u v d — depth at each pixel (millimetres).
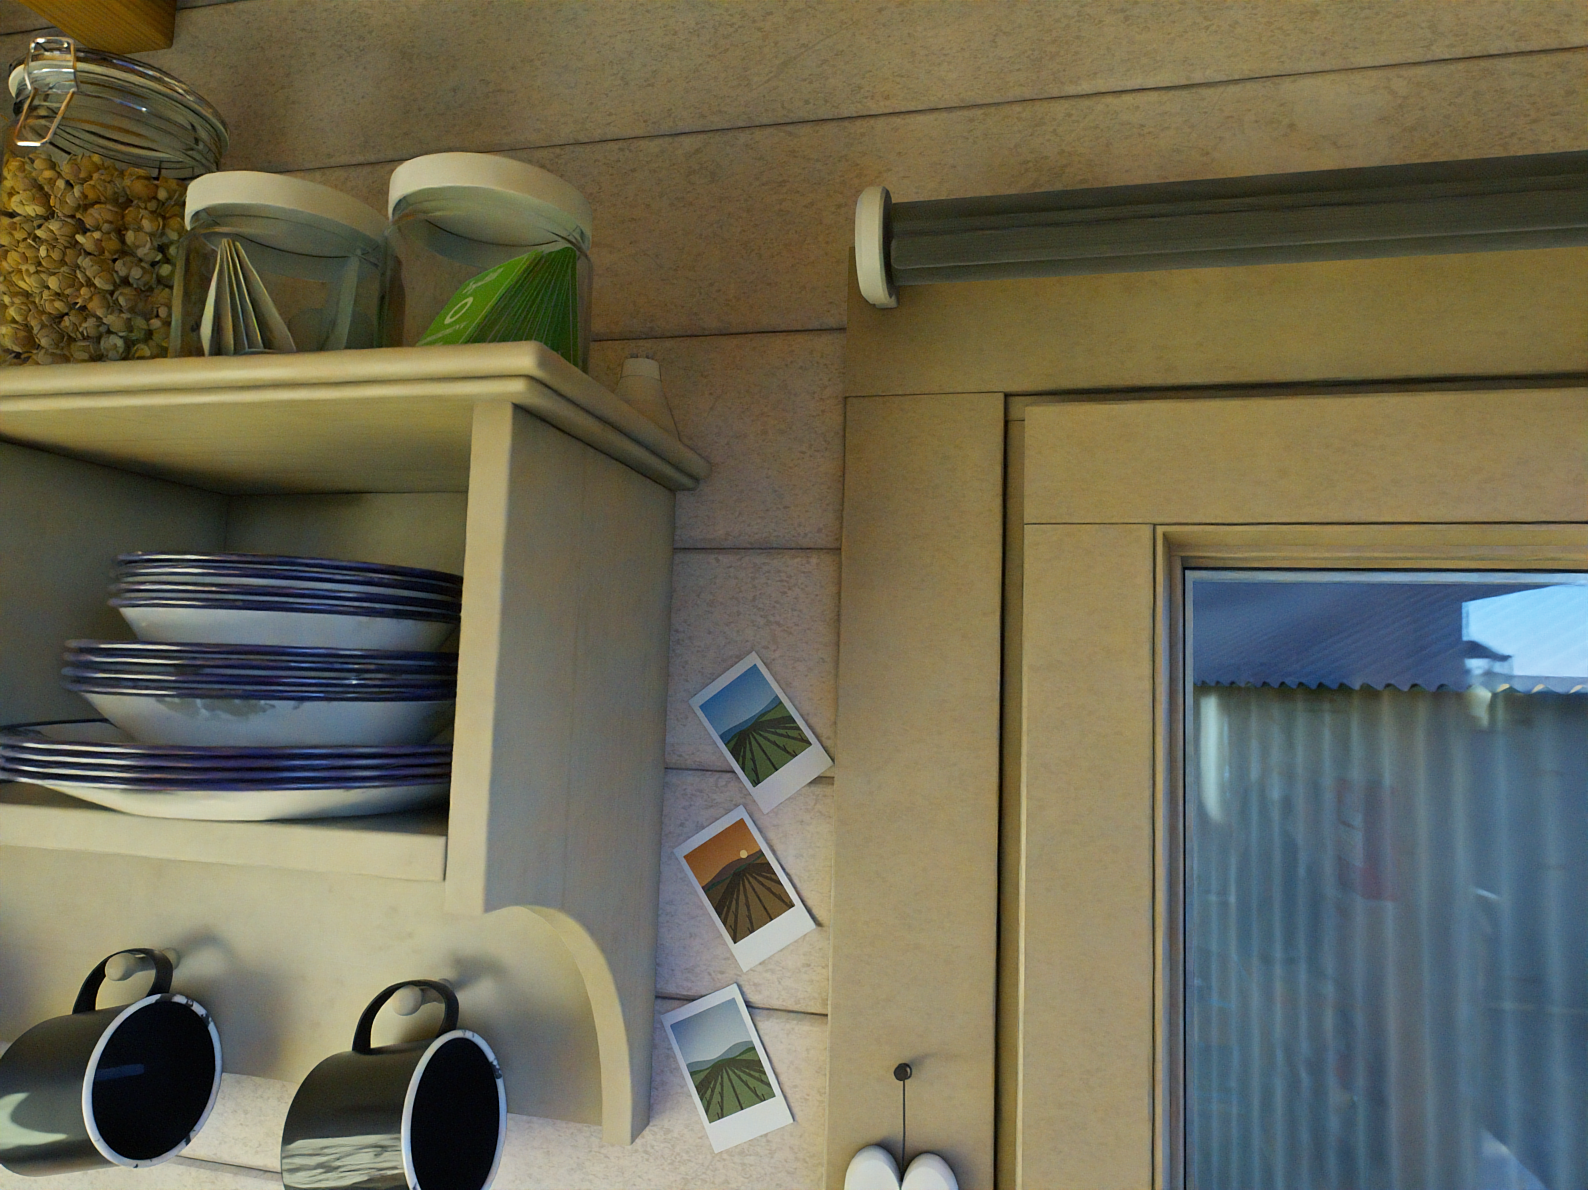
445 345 426
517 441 446
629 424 511
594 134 691
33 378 472
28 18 815
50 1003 709
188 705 434
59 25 755
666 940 627
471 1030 636
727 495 644
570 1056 620
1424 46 575
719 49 674
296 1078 660
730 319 654
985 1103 559
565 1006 623
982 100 633
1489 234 482
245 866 683
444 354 423
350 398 446
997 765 574
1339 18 586
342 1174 544
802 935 605
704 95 674
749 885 615
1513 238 482
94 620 611
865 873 585
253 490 694
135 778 413
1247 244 489
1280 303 561
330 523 693
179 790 404
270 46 758
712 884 620
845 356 635
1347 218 476
